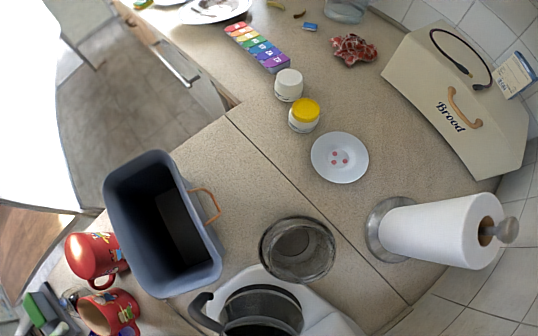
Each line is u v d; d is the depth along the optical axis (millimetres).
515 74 227
